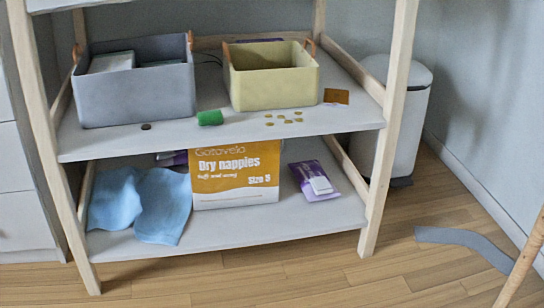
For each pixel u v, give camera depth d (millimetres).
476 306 1014
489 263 1145
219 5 1319
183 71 895
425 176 1532
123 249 1020
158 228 1085
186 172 1303
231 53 1101
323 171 1252
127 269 1144
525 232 1165
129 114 919
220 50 1345
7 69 827
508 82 1191
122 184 1207
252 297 1077
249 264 1177
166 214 1133
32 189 973
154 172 1278
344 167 1305
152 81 891
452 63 1484
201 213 1145
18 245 1052
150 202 1173
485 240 1227
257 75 937
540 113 1064
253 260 1190
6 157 910
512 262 1129
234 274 1144
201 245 1042
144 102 912
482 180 1384
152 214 1132
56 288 1062
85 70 995
